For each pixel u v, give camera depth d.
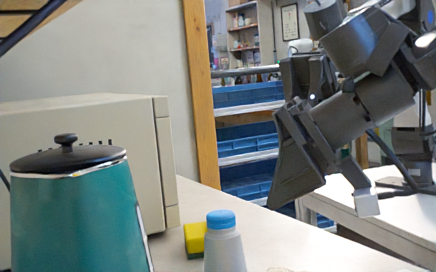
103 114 0.841
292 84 0.812
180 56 1.482
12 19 0.821
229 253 0.638
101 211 0.491
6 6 0.677
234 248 0.641
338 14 0.834
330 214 1.168
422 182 1.136
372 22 0.559
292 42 3.495
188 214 1.041
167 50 1.462
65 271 0.478
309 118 0.573
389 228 0.955
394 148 1.143
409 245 0.909
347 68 0.567
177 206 0.915
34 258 0.485
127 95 0.975
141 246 0.532
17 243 0.498
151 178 0.888
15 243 0.502
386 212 1.016
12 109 0.836
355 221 1.069
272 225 0.924
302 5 6.027
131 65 1.417
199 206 1.092
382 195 0.583
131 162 0.869
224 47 7.448
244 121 3.645
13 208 0.502
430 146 1.107
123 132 0.859
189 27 1.472
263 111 3.315
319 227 2.119
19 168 0.490
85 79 1.363
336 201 1.130
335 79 0.810
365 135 3.505
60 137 0.510
